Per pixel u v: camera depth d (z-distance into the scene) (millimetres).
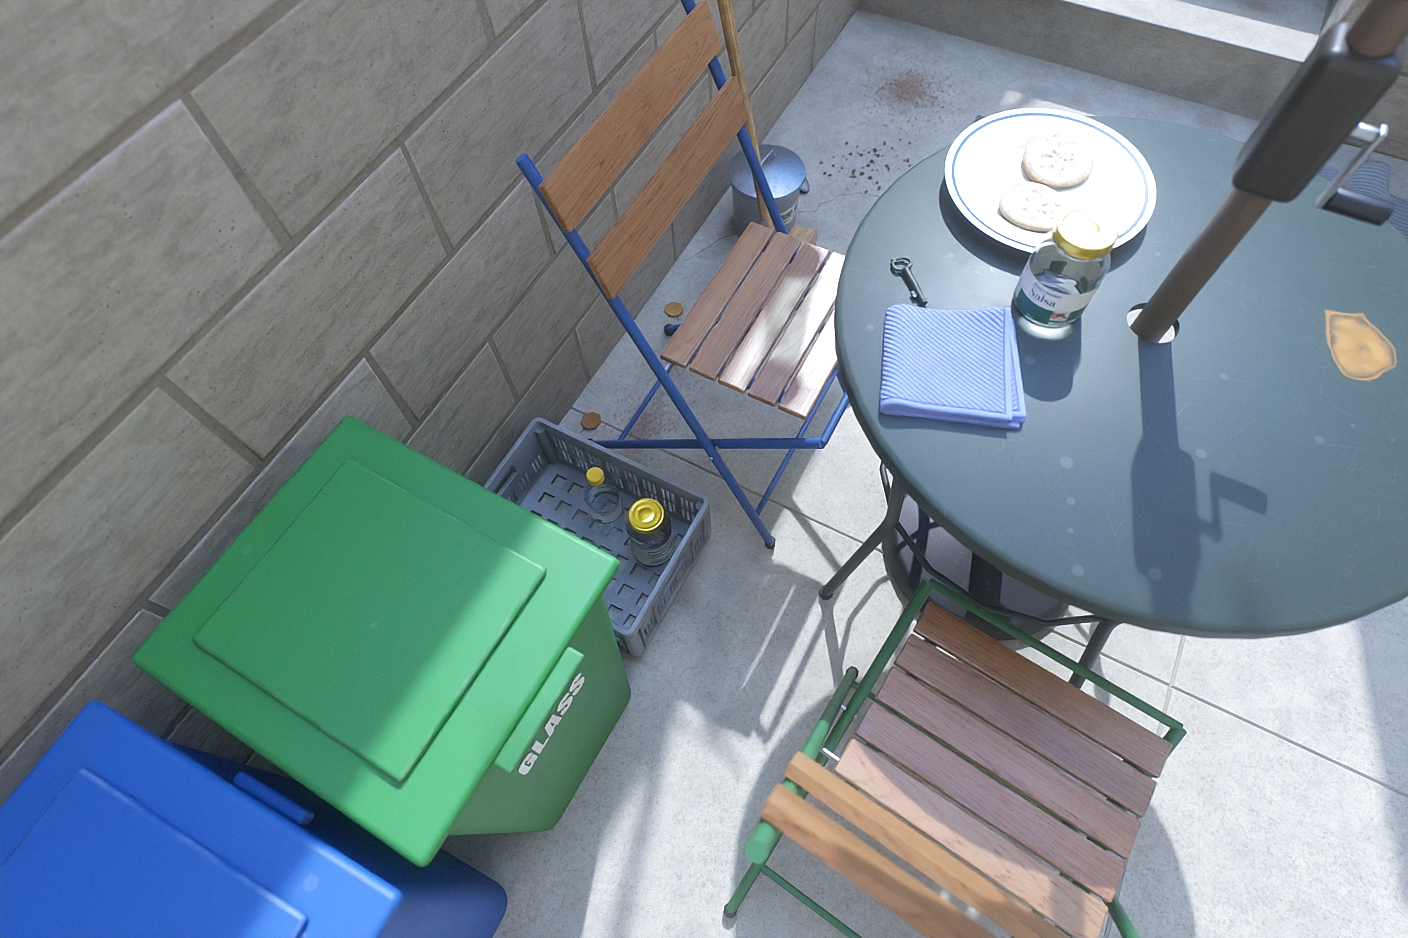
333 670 818
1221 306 921
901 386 858
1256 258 953
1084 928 852
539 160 1250
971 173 1010
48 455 741
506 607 844
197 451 893
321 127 861
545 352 1528
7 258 644
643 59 1403
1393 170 1995
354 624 841
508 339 1388
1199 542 784
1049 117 1046
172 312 793
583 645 955
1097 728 949
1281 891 1257
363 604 851
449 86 1009
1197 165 1031
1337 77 609
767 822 615
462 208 1129
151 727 1007
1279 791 1326
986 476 826
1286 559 772
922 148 2091
